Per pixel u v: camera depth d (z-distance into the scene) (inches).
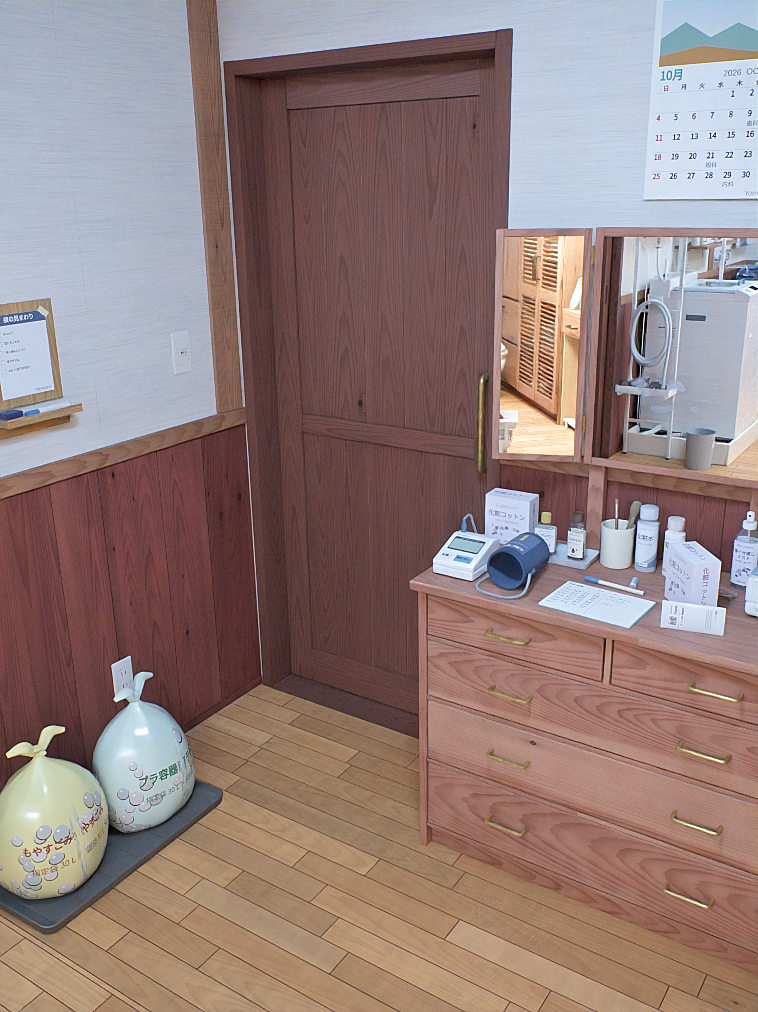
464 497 108.86
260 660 129.84
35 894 89.63
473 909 89.37
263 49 102.58
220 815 103.48
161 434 107.09
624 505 93.24
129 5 94.90
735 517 87.41
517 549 85.14
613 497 93.67
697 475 85.83
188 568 114.96
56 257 92.62
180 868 95.54
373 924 87.81
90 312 97.07
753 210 79.72
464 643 87.94
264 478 120.94
